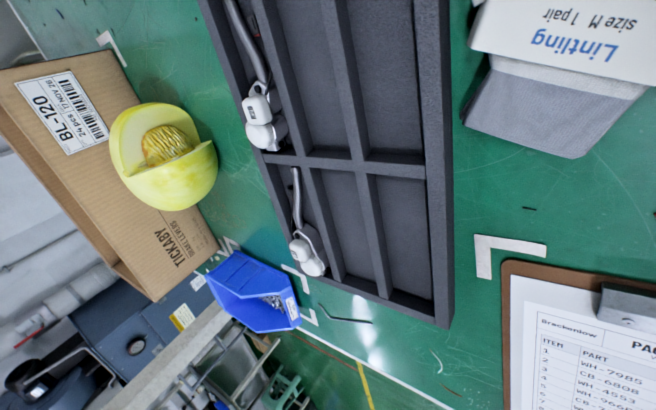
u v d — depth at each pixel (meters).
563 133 0.166
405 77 0.206
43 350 2.213
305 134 0.281
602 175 0.177
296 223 0.356
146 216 0.495
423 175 0.221
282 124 0.292
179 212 0.539
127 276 0.605
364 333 0.455
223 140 0.396
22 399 1.958
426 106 0.193
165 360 0.524
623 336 0.218
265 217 0.440
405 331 0.387
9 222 1.801
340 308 0.456
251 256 0.547
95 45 0.465
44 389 1.905
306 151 0.285
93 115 0.426
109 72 0.439
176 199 0.370
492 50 0.161
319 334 0.559
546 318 0.248
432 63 0.177
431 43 0.171
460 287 0.291
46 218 1.933
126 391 0.490
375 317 0.412
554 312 0.240
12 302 2.048
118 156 0.350
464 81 0.193
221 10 0.264
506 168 0.207
